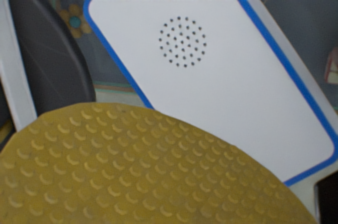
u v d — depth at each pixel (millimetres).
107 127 111
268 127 191
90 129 106
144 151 111
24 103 215
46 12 227
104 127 110
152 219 95
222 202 111
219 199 112
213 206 108
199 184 112
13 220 77
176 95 204
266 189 124
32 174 87
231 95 193
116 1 201
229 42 186
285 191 129
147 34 200
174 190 106
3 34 190
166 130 122
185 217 100
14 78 203
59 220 82
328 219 250
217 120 200
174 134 123
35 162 90
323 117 179
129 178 100
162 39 198
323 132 182
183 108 205
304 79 185
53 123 102
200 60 196
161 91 207
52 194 86
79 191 90
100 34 210
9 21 195
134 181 101
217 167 120
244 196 118
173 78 202
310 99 179
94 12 208
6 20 192
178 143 121
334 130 181
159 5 194
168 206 100
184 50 199
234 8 181
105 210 91
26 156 90
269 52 181
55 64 242
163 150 115
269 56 181
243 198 117
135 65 208
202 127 204
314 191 278
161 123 122
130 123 116
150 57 203
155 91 208
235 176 121
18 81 208
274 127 190
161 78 204
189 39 193
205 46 192
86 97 255
